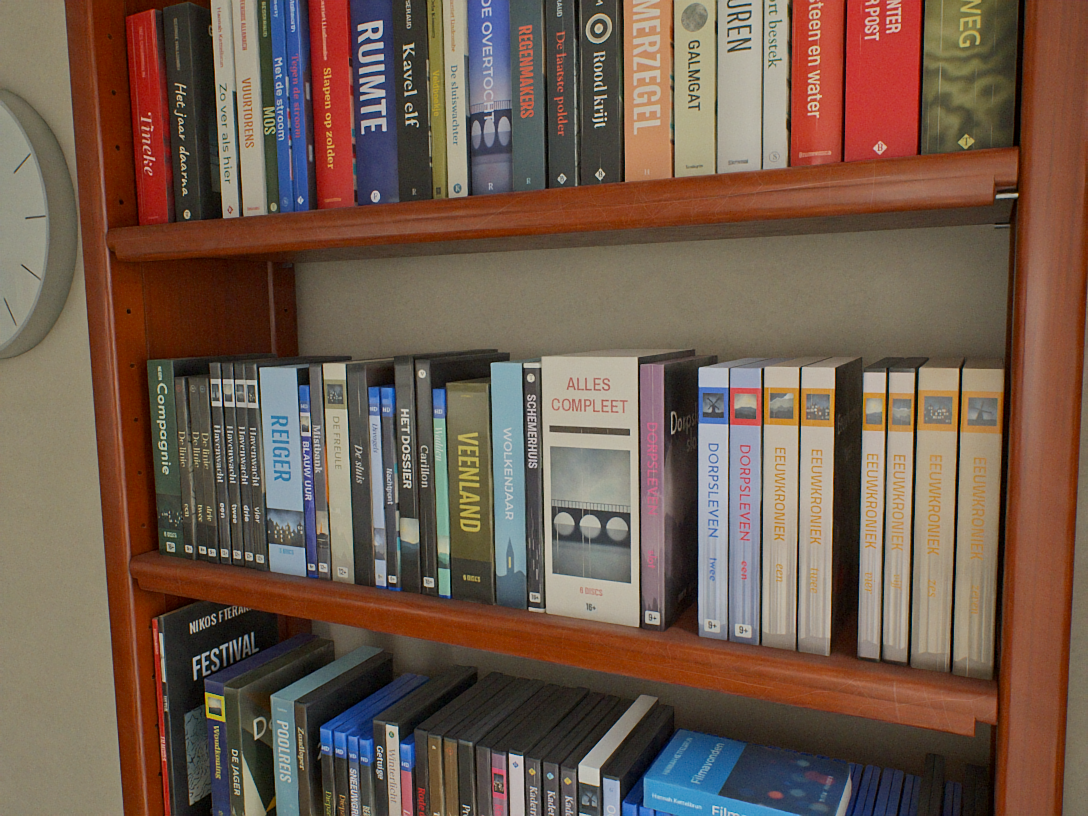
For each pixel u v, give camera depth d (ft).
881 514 1.841
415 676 2.974
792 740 2.806
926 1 1.759
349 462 2.465
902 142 1.792
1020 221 1.613
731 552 1.989
